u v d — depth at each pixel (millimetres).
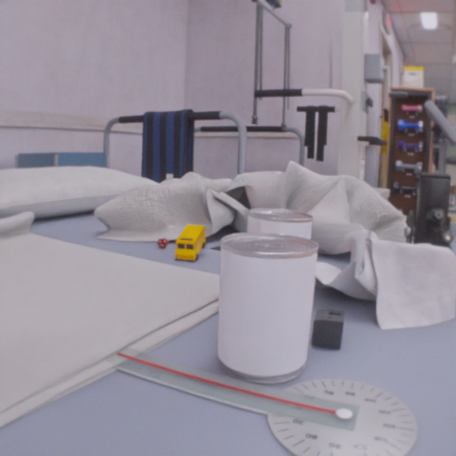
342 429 250
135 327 400
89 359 326
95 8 2375
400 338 398
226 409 279
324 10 2640
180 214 910
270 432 252
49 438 229
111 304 463
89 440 233
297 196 827
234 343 316
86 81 2435
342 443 235
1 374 287
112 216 854
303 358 327
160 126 2059
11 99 1992
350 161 1981
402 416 260
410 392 295
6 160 2030
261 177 900
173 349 370
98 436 238
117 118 2236
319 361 353
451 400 277
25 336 358
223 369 332
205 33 3165
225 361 327
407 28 4410
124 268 615
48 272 573
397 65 4992
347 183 867
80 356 329
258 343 306
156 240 824
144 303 471
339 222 717
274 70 2914
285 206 854
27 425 239
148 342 373
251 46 2977
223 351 329
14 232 820
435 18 4001
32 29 2011
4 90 1942
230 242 341
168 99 3182
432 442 230
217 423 262
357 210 810
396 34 4716
